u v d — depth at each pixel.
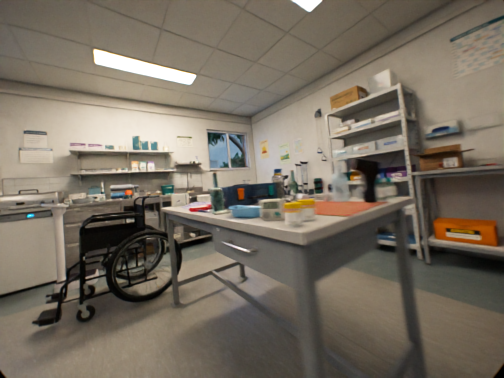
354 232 0.642
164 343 1.220
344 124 2.830
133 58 2.406
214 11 1.881
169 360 1.095
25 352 1.274
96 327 1.445
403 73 2.376
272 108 4.250
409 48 2.320
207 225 0.977
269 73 3.028
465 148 2.012
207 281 1.992
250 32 2.177
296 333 0.983
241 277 1.996
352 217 0.571
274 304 1.505
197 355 1.108
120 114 3.313
